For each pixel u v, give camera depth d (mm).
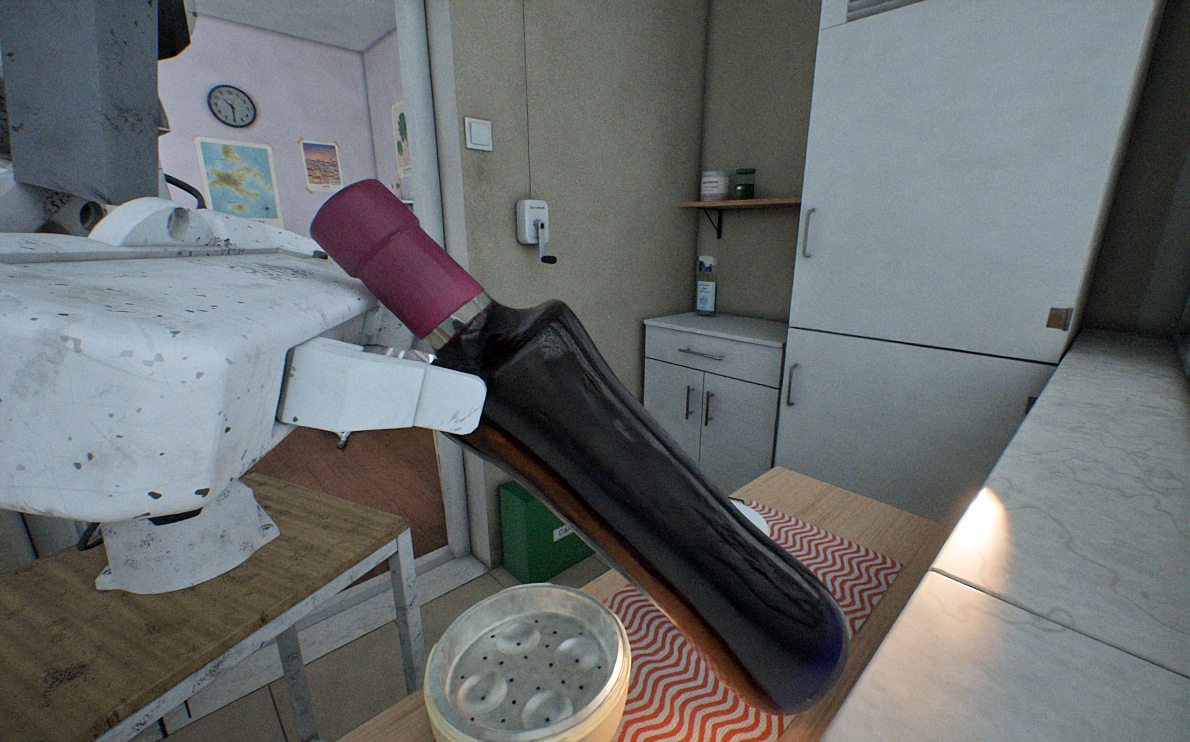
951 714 255
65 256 116
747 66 1929
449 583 1718
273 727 1218
